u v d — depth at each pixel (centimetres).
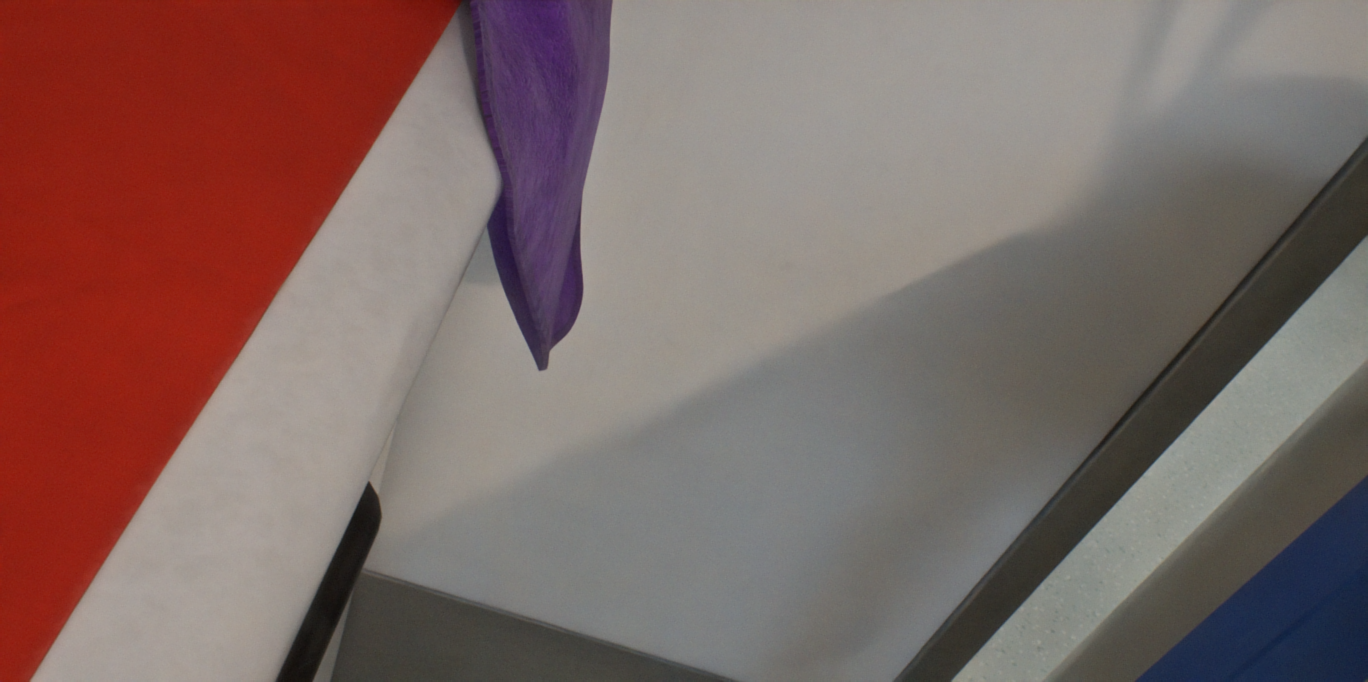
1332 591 35.7
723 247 58.9
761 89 52.8
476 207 29.2
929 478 67.8
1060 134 52.5
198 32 29.0
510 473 72.2
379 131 28.6
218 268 23.8
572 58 34.9
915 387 63.4
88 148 25.1
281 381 22.5
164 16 29.0
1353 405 57.1
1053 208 55.0
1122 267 56.7
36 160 24.3
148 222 24.1
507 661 85.2
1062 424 63.8
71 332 21.6
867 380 63.5
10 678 17.1
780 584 76.0
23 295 21.9
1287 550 38.8
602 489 72.2
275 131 27.4
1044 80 50.9
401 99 29.9
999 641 139.0
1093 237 55.8
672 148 55.4
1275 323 57.2
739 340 62.8
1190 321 58.2
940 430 65.2
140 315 22.4
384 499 75.3
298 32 30.4
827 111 53.1
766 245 58.4
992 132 52.8
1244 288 56.2
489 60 31.0
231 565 19.6
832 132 53.8
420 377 67.7
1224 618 40.7
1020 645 139.6
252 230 24.9
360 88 29.6
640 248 59.6
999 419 64.1
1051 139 52.7
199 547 19.6
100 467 19.9
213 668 18.6
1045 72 50.6
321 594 30.8
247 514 20.3
